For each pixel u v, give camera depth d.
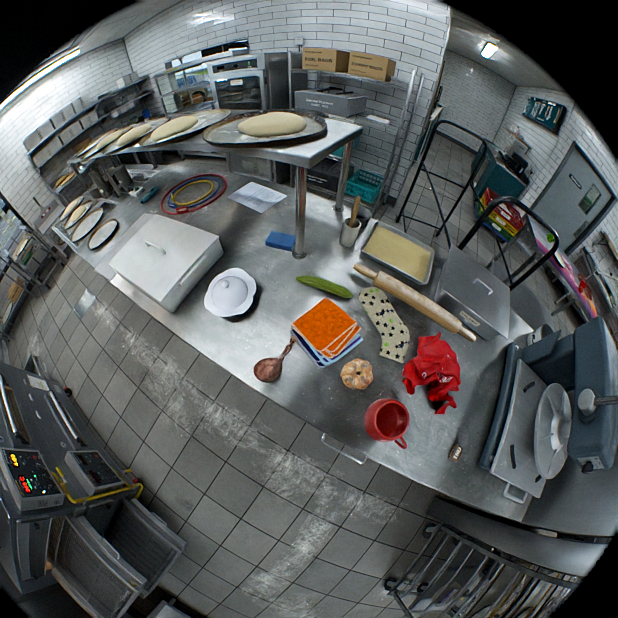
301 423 1.454
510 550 0.374
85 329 1.724
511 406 0.513
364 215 0.823
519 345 0.658
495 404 0.591
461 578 0.628
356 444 0.581
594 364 0.224
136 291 0.762
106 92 0.974
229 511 1.258
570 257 1.356
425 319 0.699
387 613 0.849
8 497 0.247
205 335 0.694
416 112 1.044
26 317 1.849
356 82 1.025
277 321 0.703
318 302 0.722
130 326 1.713
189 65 0.992
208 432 1.439
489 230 2.121
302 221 0.625
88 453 0.965
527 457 0.440
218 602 0.952
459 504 1.177
